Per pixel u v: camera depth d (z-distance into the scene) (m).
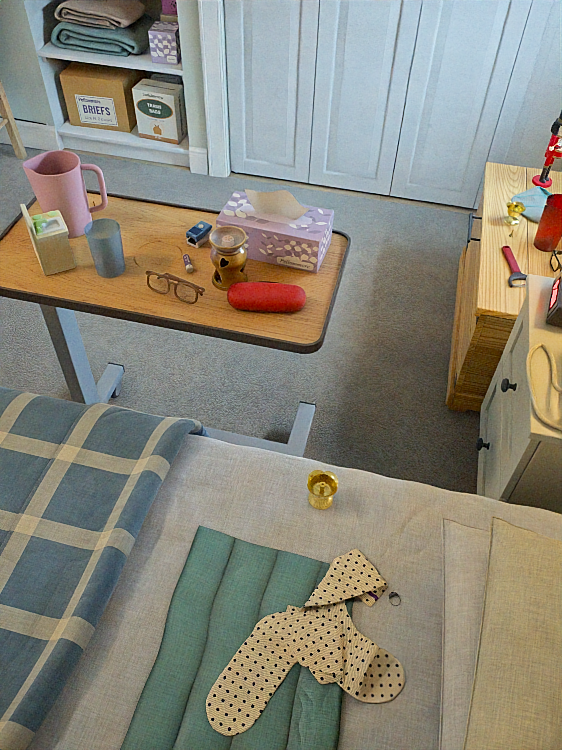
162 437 1.244
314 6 2.411
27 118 3.039
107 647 1.029
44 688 0.940
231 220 1.370
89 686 0.991
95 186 2.929
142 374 2.183
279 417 2.075
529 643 0.838
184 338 2.301
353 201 2.898
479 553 1.049
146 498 1.162
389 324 2.374
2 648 1.011
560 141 2.050
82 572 1.090
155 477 1.189
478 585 1.005
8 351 2.239
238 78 2.682
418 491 1.235
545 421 1.264
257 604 1.078
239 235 1.310
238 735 0.948
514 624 0.862
